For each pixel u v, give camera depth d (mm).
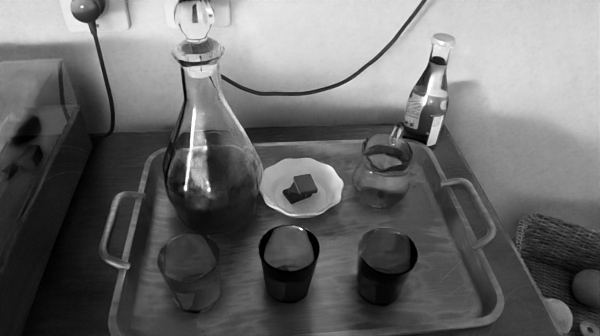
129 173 560
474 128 718
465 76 649
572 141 759
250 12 555
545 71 654
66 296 418
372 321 408
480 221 515
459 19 586
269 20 565
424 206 526
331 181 534
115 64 583
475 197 486
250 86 628
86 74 588
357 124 664
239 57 596
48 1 516
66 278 434
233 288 431
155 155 543
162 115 645
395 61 622
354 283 440
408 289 436
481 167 780
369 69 627
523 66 645
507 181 812
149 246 465
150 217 492
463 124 710
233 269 448
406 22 550
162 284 431
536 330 405
